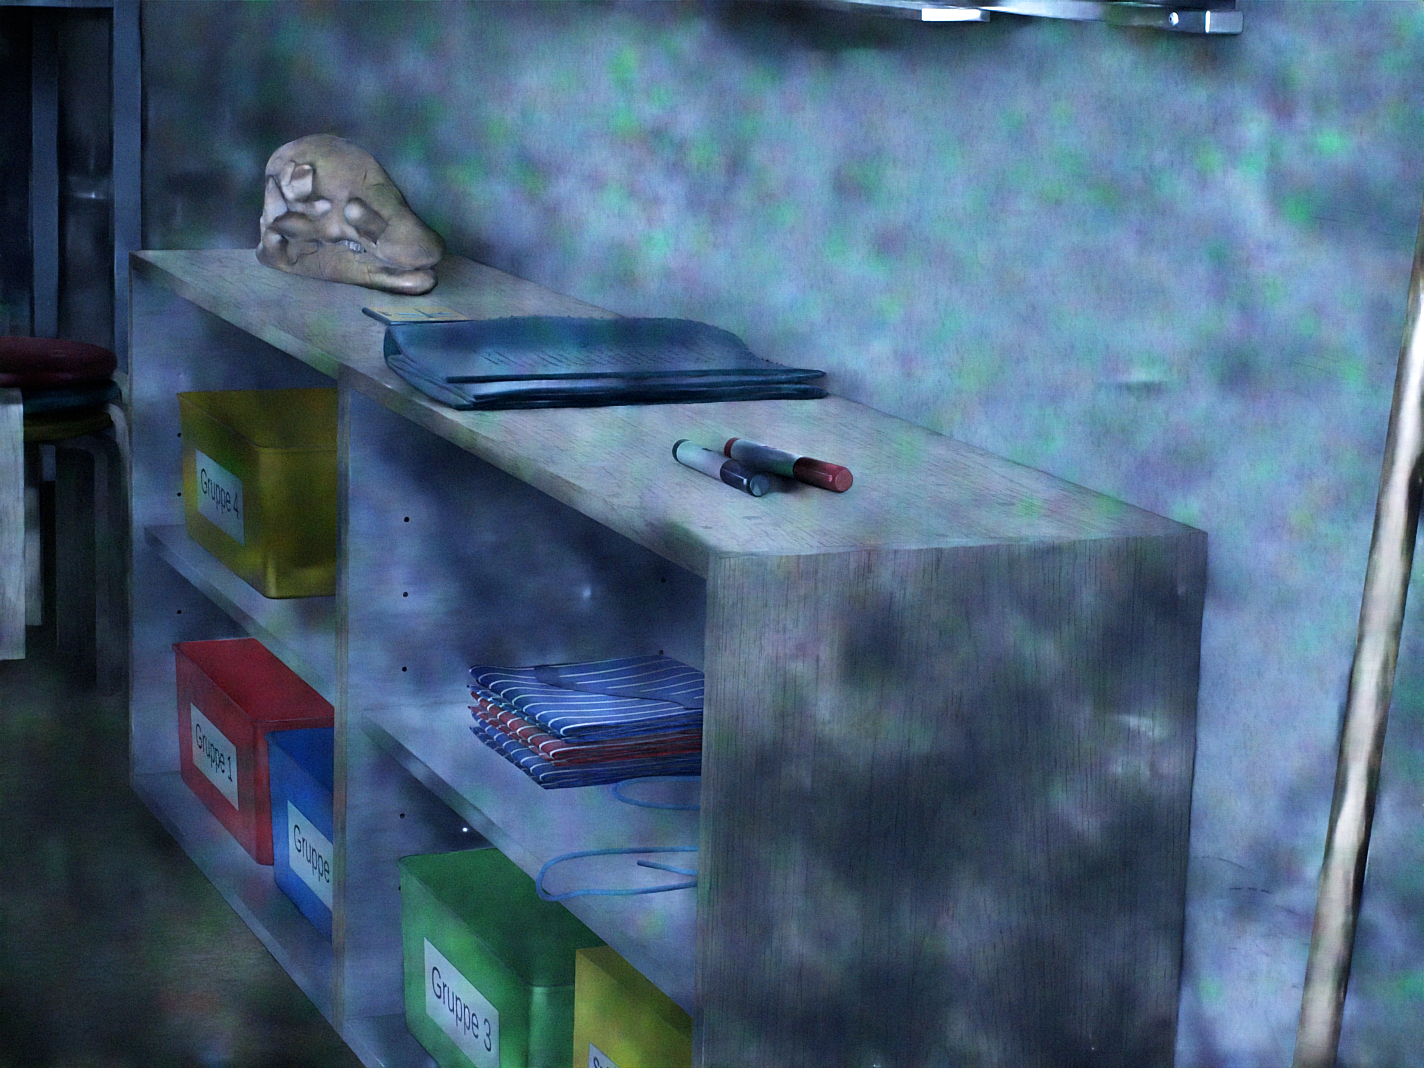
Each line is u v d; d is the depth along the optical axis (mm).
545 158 3202
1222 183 2049
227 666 3464
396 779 2738
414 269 3105
